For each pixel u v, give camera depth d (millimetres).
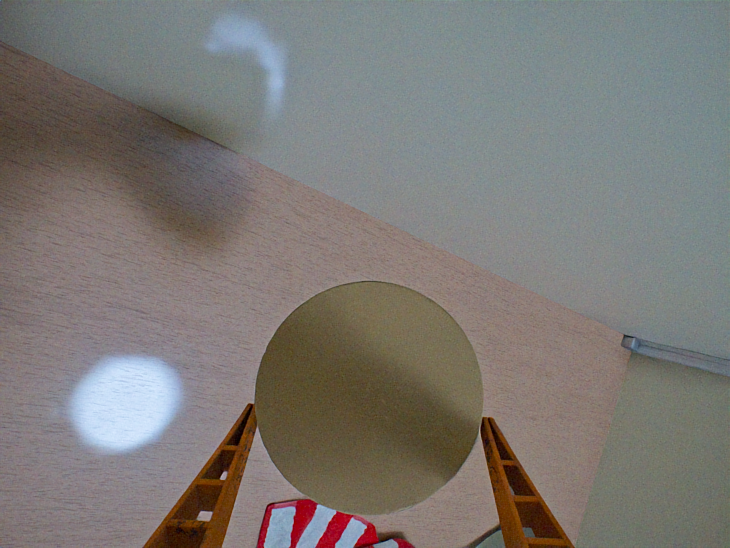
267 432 164
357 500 157
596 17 116
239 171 381
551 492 691
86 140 322
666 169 179
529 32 129
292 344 174
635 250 293
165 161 350
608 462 744
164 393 372
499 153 215
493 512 622
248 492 423
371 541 504
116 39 229
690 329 505
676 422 689
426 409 166
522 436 635
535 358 628
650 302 434
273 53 190
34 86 303
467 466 581
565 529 726
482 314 560
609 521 719
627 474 719
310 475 160
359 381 169
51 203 316
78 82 315
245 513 424
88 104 320
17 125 300
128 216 342
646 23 113
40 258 316
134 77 277
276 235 406
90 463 349
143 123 339
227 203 379
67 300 328
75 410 339
